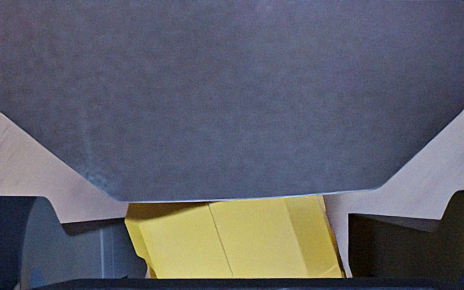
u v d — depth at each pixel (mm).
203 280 80
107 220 180
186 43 121
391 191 193
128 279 81
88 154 126
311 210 160
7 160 198
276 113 122
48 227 131
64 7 121
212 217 159
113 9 120
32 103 125
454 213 126
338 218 195
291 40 120
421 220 163
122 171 126
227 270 161
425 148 190
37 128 126
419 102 121
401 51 119
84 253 149
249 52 121
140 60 122
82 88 124
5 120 195
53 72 123
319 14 119
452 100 120
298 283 78
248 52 121
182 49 121
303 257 159
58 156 127
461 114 187
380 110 121
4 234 122
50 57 123
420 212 193
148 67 122
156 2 120
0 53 123
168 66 122
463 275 123
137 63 122
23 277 121
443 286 77
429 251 137
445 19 117
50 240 132
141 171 126
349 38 119
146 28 121
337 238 196
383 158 123
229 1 119
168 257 161
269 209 157
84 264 149
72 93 124
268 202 157
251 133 123
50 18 121
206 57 121
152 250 162
